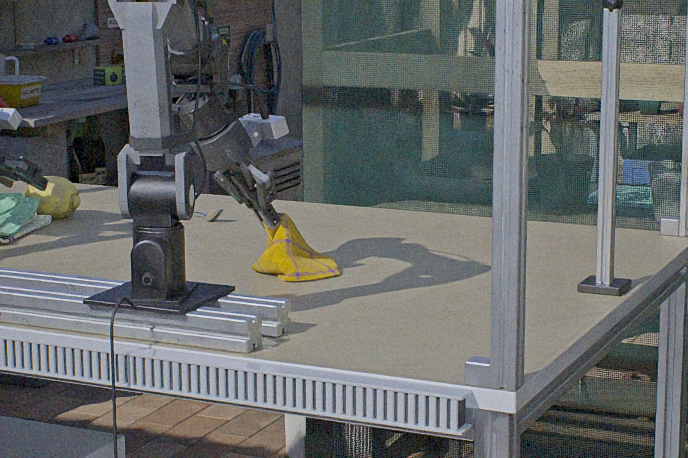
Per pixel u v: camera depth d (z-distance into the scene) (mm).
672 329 2532
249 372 1816
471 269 2292
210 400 1893
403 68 3190
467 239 2498
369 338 1928
